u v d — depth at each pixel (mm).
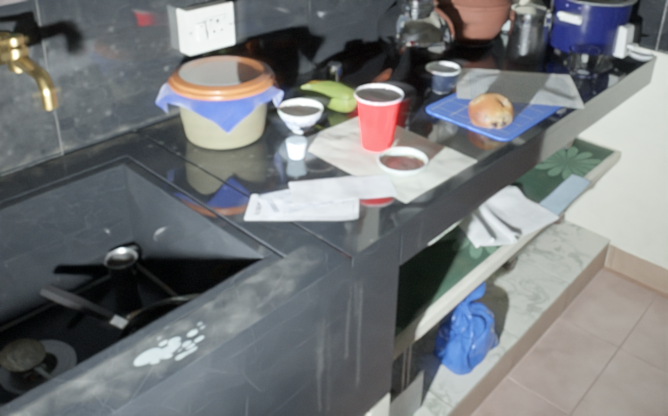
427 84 1615
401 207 1107
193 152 1245
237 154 1246
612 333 1925
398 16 1657
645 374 1782
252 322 848
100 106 1243
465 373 1616
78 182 1138
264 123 1309
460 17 1812
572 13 1750
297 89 1545
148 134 1303
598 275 2168
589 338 1902
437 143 1327
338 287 977
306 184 1157
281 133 1334
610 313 2003
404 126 1391
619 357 1838
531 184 1843
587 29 1750
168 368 770
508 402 1679
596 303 2042
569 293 1986
